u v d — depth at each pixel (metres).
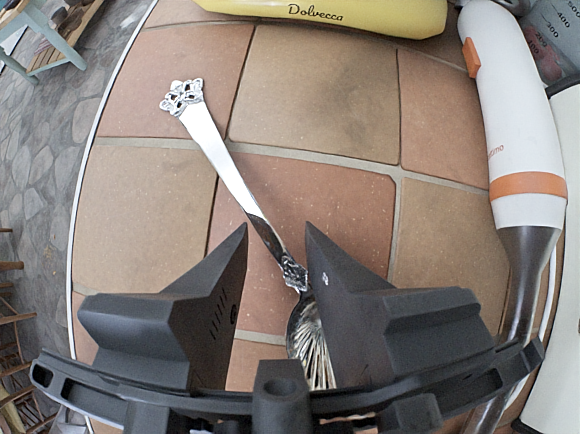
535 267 0.096
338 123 0.145
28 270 1.010
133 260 0.136
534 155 0.092
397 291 0.062
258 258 0.138
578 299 0.107
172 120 0.144
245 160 0.142
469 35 0.126
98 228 0.137
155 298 0.052
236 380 0.131
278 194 0.141
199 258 0.137
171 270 0.136
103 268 0.135
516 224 0.103
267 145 0.145
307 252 0.119
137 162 0.142
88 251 0.136
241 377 0.131
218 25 0.152
